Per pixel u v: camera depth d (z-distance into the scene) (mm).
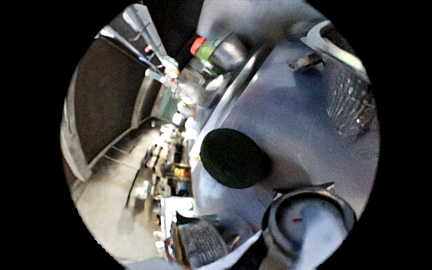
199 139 300
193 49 271
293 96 69
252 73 246
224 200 100
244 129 124
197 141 301
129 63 715
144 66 1365
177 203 1158
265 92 110
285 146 67
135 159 1645
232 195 94
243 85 263
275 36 120
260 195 67
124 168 1149
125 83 1019
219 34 235
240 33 188
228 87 246
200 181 171
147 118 3881
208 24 169
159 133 3694
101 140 711
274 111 89
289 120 69
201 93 482
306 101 54
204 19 134
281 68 89
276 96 91
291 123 67
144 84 1925
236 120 148
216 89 354
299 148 54
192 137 359
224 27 175
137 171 1439
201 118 353
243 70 222
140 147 2128
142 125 3088
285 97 78
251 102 131
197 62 698
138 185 1187
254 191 74
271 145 80
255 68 236
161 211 814
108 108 761
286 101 76
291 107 70
